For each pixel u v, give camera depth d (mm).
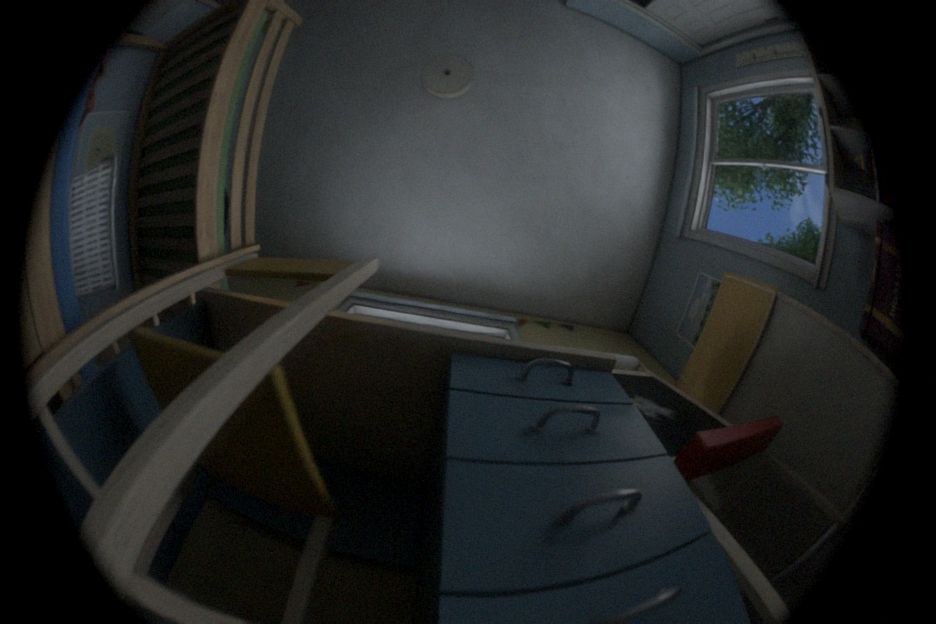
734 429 311
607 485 268
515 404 403
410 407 586
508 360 524
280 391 213
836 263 363
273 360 206
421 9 1252
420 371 546
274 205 1940
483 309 2310
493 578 161
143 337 189
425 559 295
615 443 340
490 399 405
